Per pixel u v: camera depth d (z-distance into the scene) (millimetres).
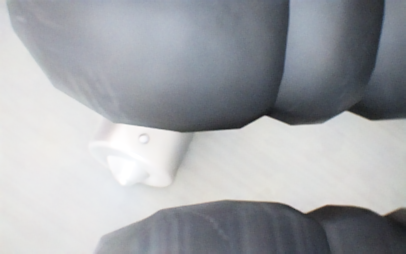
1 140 150
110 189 152
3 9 159
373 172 167
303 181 162
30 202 147
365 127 170
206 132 161
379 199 165
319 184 163
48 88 156
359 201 164
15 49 157
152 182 147
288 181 162
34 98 154
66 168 151
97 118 156
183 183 156
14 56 156
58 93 156
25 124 152
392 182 167
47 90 155
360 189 165
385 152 169
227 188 158
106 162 147
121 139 138
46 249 145
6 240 144
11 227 145
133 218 151
